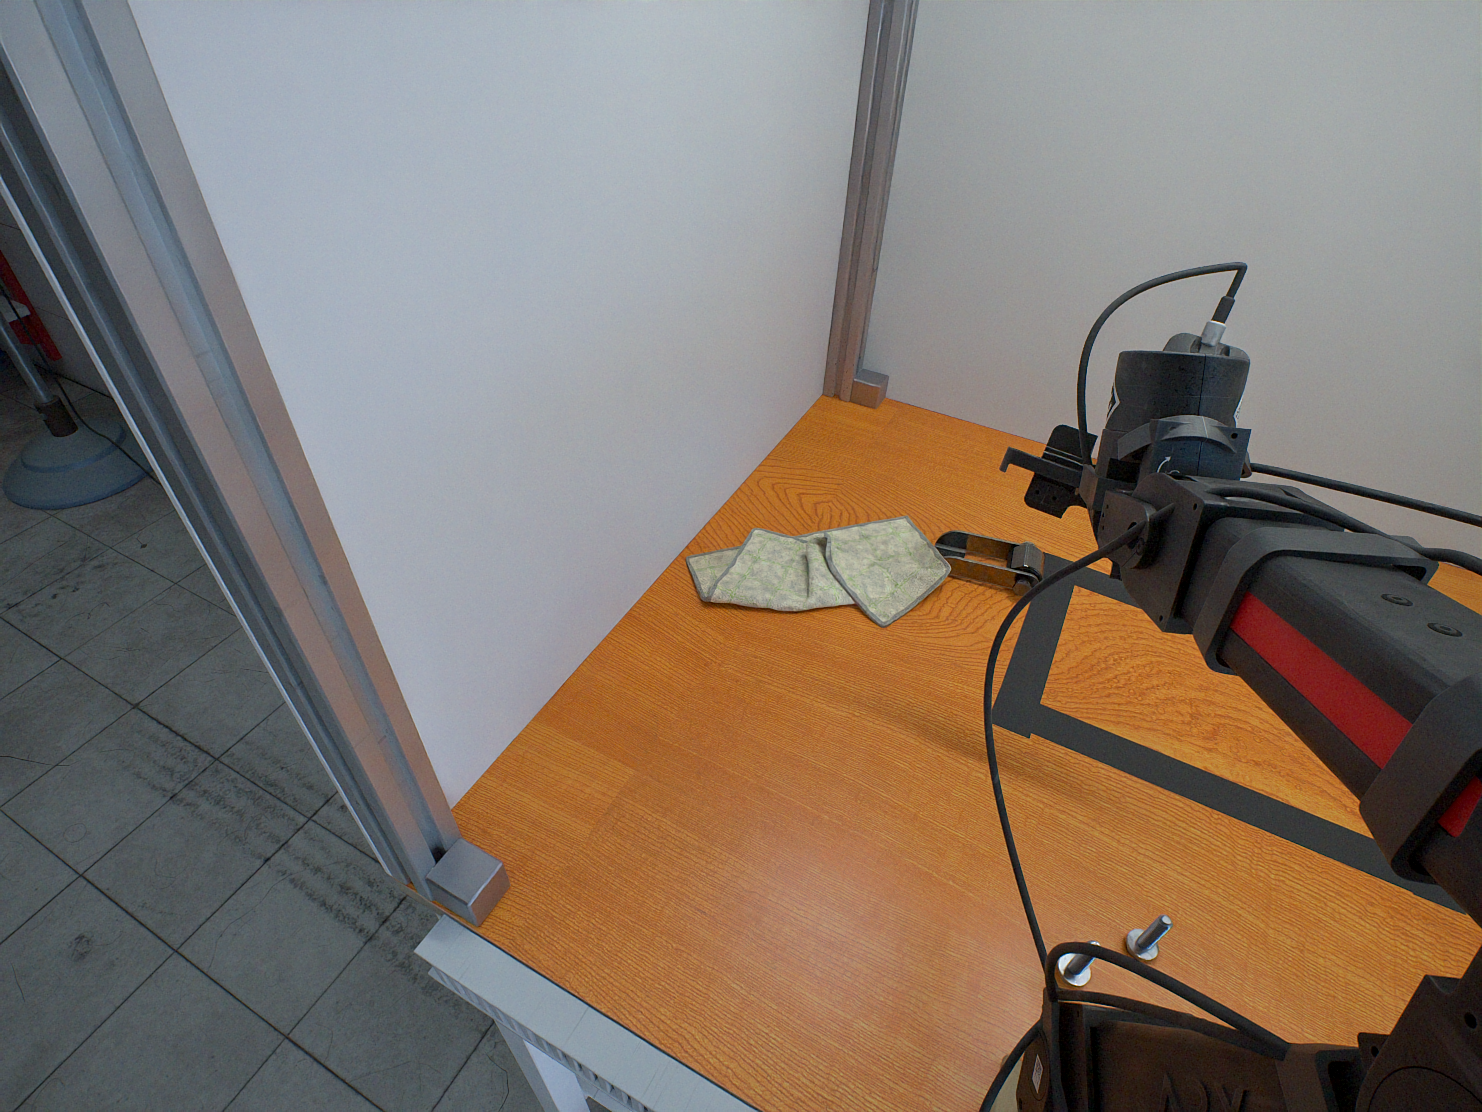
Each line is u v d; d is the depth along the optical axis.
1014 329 0.946
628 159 0.523
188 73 0.276
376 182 0.361
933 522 0.887
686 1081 0.477
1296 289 0.785
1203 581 0.312
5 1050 1.220
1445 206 0.691
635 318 0.598
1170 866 0.589
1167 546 0.337
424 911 1.421
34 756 1.619
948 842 0.598
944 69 0.818
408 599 0.479
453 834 0.542
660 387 0.670
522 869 0.570
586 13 0.441
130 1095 1.186
